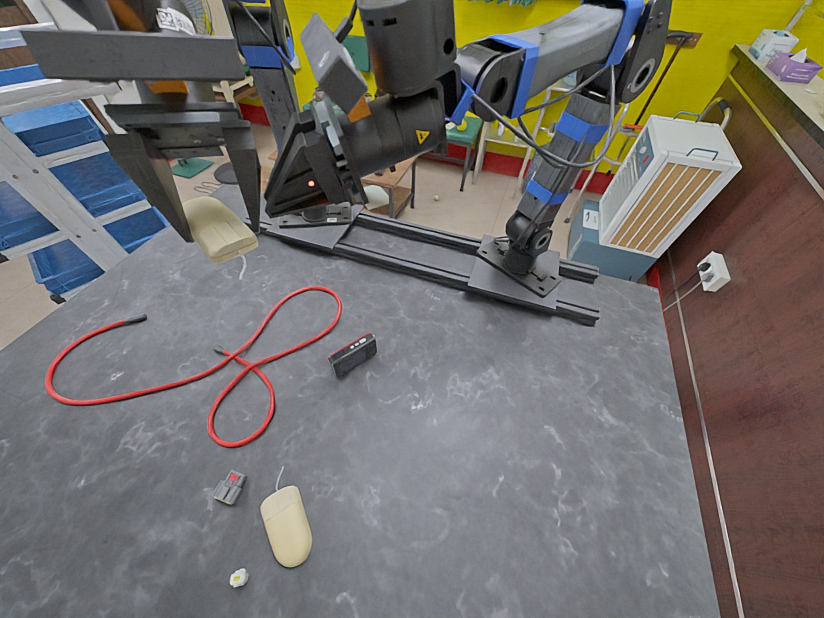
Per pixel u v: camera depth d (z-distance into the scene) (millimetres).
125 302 682
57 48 199
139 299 687
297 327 647
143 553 419
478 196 2533
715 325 1316
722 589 961
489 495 466
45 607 386
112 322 649
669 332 1598
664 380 585
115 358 598
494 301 697
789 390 953
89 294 694
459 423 531
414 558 420
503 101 327
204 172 2703
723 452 1100
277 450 501
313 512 450
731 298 1279
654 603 396
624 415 543
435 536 435
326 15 2351
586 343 633
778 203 1203
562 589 403
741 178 1442
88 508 450
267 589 399
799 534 819
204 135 289
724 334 1256
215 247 321
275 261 767
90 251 939
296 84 2838
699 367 1329
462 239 789
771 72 1400
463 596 397
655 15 343
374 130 290
